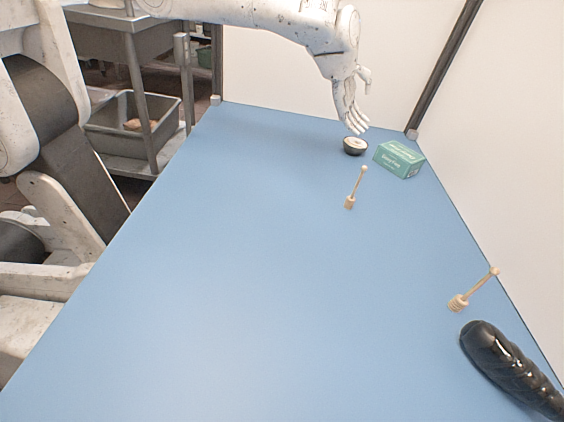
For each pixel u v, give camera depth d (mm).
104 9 958
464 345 401
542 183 465
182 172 629
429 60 823
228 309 404
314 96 924
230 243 495
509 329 444
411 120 924
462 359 397
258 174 665
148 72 3062
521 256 481
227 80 916
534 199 475
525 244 478
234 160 695
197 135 761
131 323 370
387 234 570
